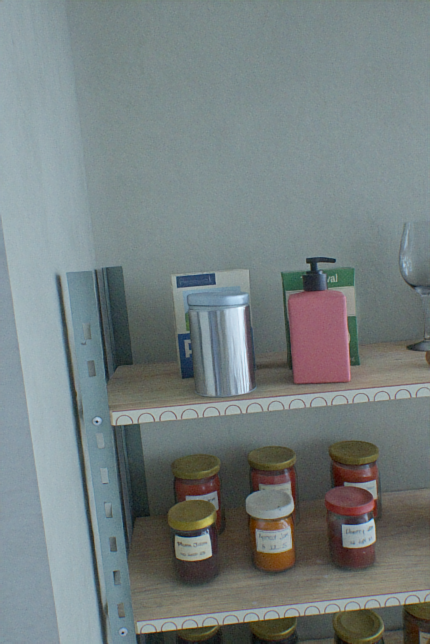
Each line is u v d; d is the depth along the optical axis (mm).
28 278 560
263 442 1039
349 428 1046
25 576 541
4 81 541
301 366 750
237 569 838
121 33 929
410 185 992
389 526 929
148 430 1023
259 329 1010
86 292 672
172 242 980
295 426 1039
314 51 951
